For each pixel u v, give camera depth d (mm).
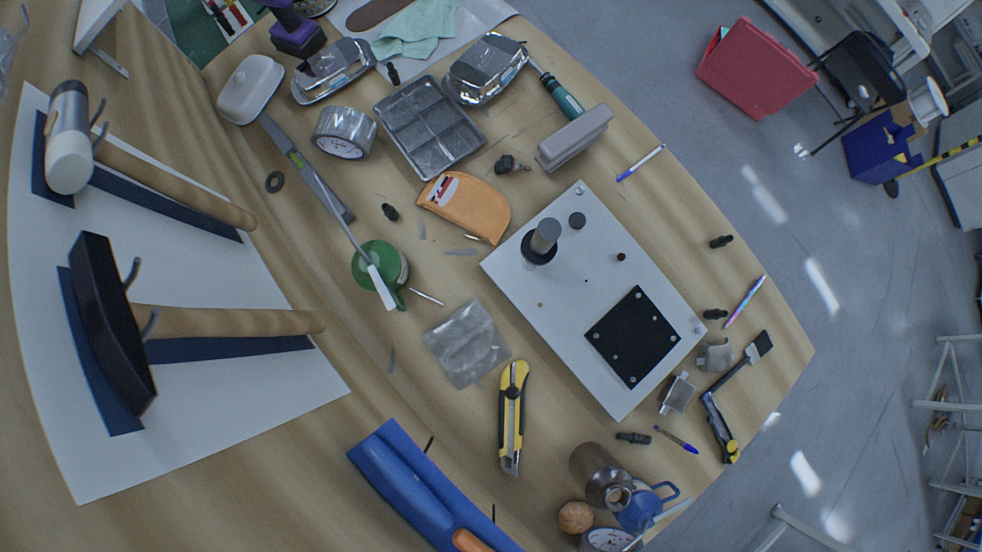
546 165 573
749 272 610
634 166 628
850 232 1528
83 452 76
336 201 570
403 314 589
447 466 470
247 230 388
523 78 660
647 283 584
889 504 1244
